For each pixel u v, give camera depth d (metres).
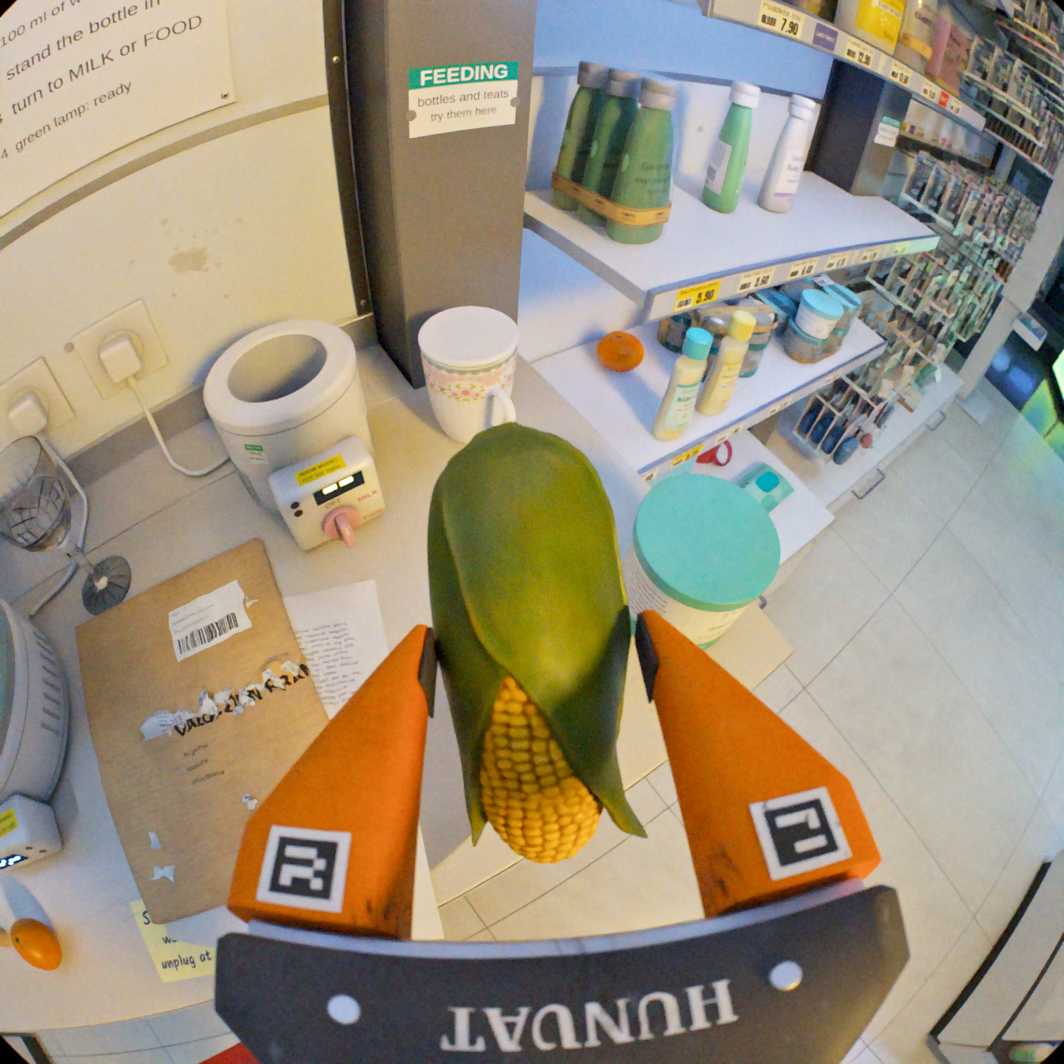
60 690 0.327
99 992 0.199
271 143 0.363
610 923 0.986
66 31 0.144
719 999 0.061
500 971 0.069
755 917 0.081
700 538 0.361
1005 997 0.550
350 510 0.425
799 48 0.535
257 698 0.365
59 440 0.420
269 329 0.422
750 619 0.438
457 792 0.346
